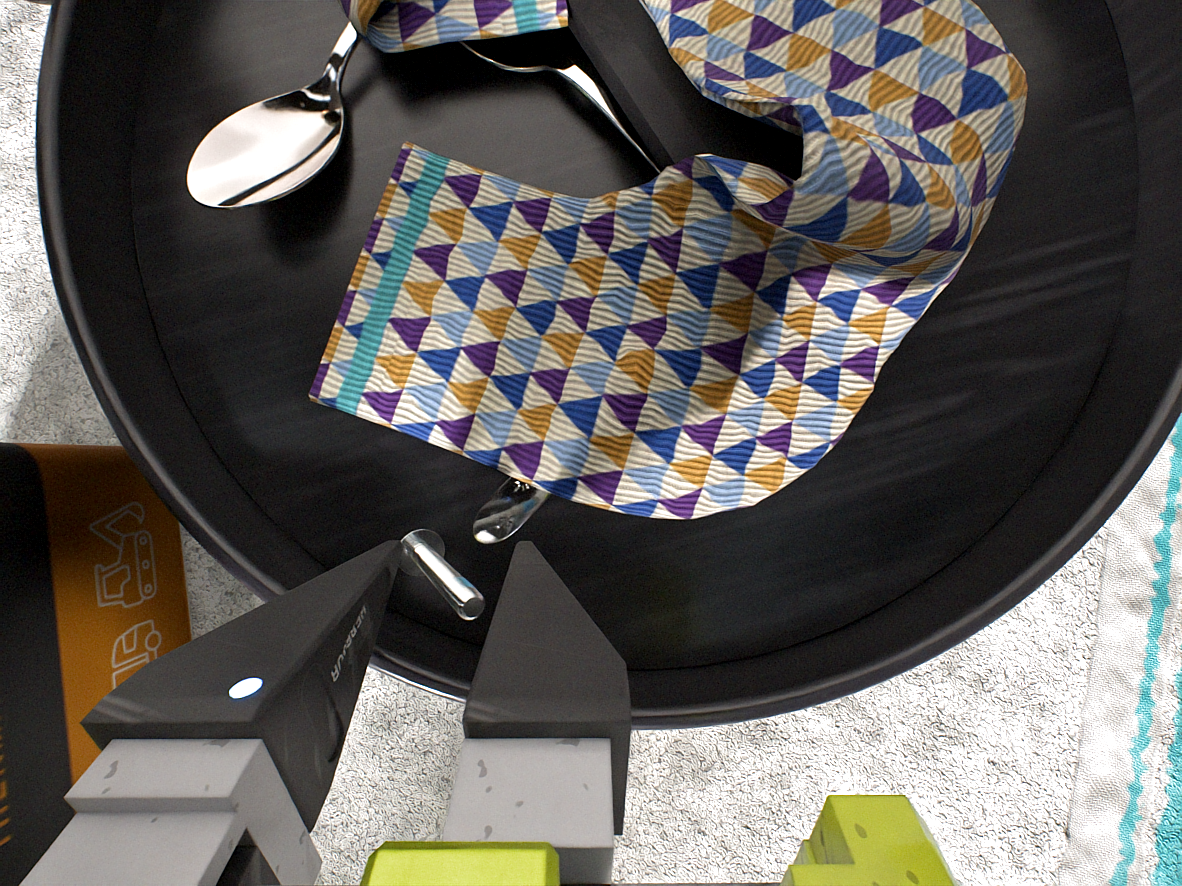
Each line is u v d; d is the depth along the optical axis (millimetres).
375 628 117
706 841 155
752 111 106
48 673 118
